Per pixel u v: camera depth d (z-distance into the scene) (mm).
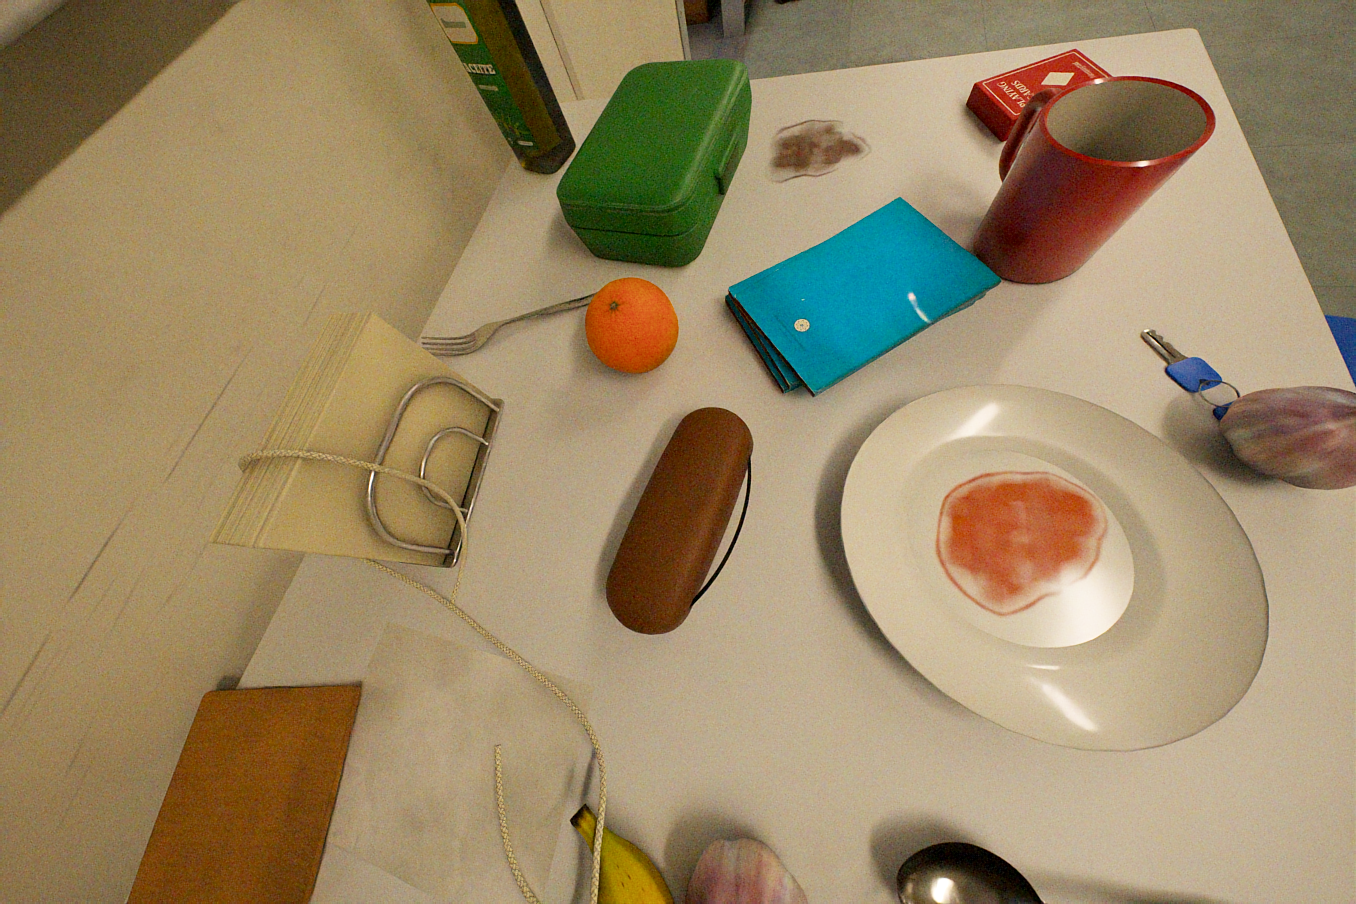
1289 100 1141
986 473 253
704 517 245
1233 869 176
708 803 222
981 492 249
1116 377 265
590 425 334
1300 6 1265
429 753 260
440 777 253
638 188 326
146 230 259
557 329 384
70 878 260
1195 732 180
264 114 307
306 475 215
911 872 191
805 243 363
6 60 209
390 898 234
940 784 206
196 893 253
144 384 266
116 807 276
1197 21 1327
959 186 353
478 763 252
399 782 257
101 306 246
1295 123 1109
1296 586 208
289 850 248
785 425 299
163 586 285
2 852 235
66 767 253
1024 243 278
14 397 222
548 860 226
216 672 318
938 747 211
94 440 249
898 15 1673
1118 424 237
